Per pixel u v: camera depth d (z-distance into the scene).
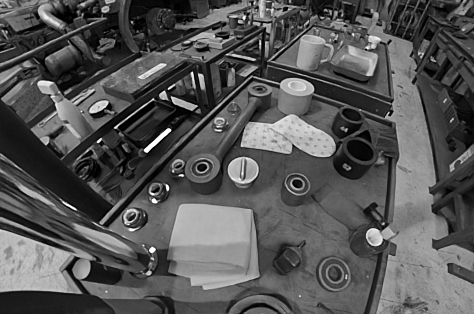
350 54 0.684
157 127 1.136
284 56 0.678
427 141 1.740
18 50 1.672
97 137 0.620
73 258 0.235
